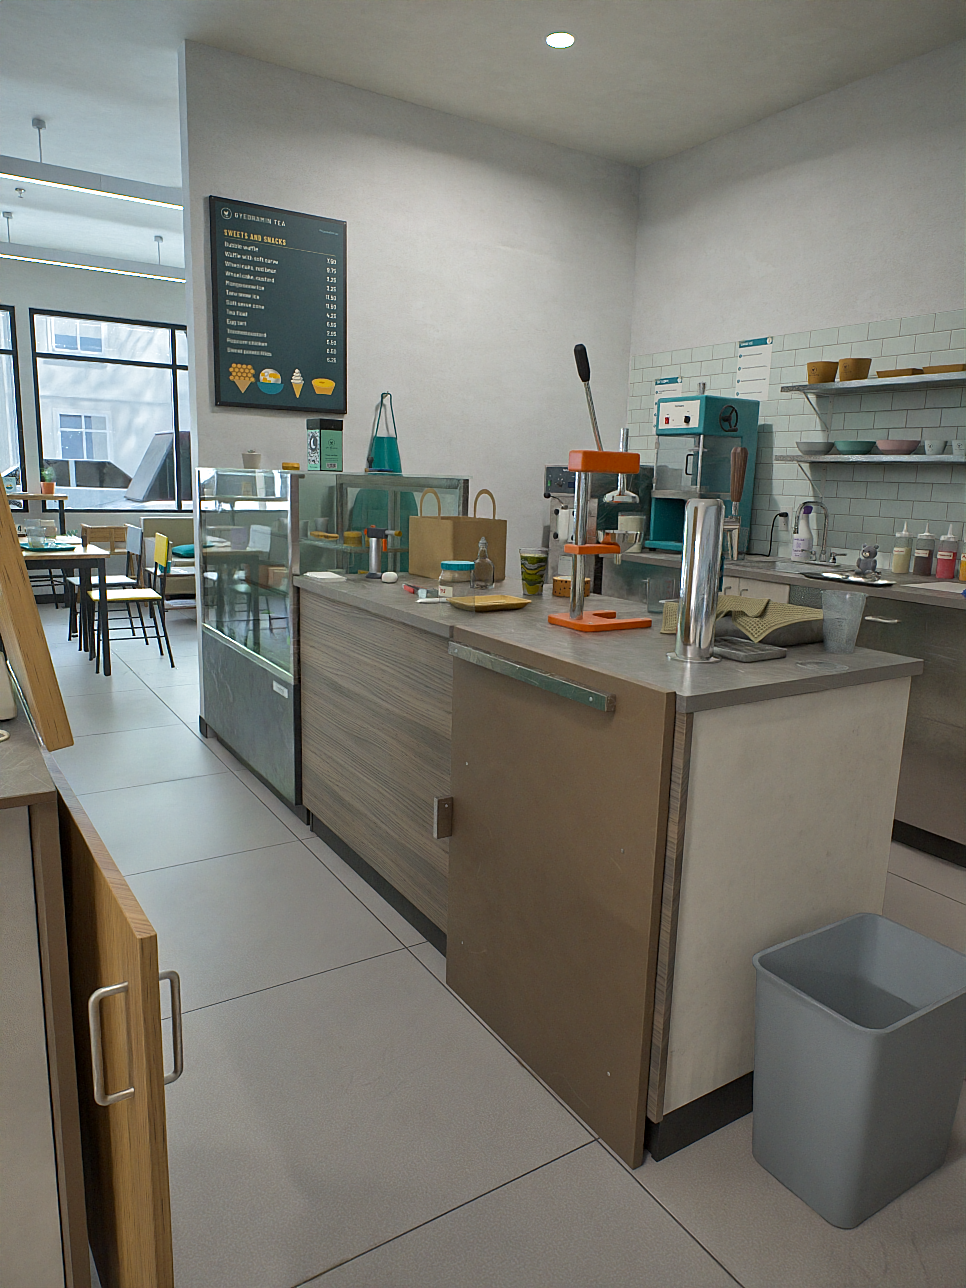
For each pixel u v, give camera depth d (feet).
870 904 6.117
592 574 14.707
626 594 13.705
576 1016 5.628
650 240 15.830
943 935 8.151
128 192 15.359
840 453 12.874
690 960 5.155
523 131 14.373
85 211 19.661
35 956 3.424
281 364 12.954
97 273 25.015
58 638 20.729
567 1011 5.709
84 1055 3.841
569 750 5.468
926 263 11.585
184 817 10.372
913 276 11.749
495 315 14.825
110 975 3.106
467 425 14.908
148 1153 2.802
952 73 11.106
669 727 4.757
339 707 8.852
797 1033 4.943
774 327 13.706
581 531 6.621
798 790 5.432
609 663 5.469
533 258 15.028
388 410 14.080
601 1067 5.445
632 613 7.546
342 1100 5.782
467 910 6.737
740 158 14.001
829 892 5.816
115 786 11.304
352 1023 6.593
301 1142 5.409
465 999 6.878
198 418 12.525
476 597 7.776
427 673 7.190
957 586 10.391
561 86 12.676
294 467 11.589
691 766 4.860
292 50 11.826
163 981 7.057
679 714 4.757
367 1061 6.172
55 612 24.320
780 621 5.987
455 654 6.419
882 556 12.435
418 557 9.810
